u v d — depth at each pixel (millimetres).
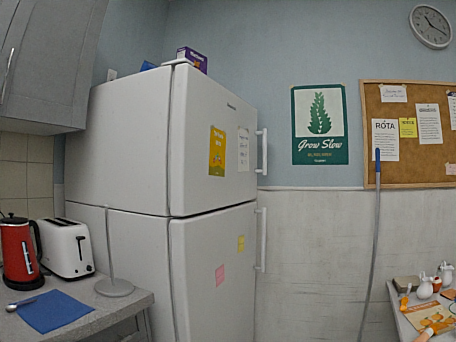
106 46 1296
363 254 1257
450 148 1083
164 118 828
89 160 967
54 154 1030
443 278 898
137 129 870
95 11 837
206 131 931
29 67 613
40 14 603
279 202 1443
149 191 838
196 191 867
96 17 849
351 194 1303
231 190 1123
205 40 1663
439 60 1113
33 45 610
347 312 1257
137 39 1535
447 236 1072
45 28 641
